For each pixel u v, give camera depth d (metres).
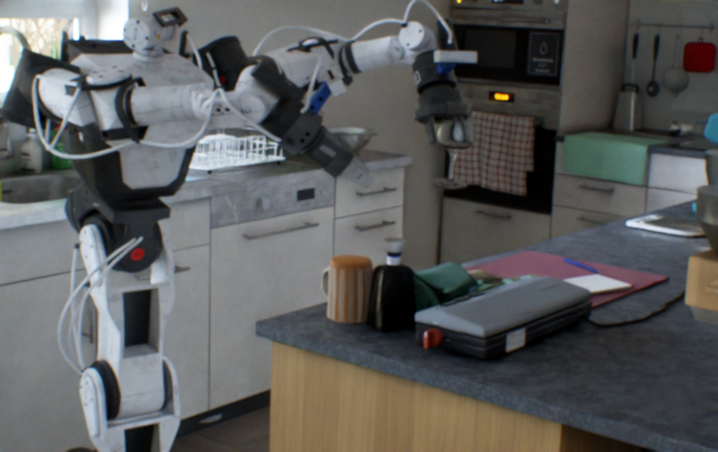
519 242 5.439
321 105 2.032
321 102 2.030
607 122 5.585
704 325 2.274
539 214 5.350
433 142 2.510
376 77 5.179
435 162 5.626
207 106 1.977
